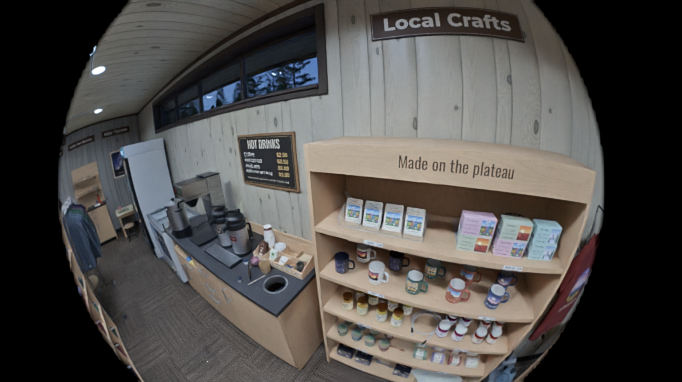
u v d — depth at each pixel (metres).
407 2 0.760
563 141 0.573
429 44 0.796
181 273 2.175
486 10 0.572
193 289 2.161
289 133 1.346
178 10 0.768
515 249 0.580
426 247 0.750
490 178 0.538
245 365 1.310
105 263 2.203
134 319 1.425
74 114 1.228
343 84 1.078
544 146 0.647
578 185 0.355
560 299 0.475
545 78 0.541
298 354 1.269
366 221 0.948
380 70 0.957
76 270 0.768
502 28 0.570
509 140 0.744
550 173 0.420
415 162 0.650
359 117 1.094
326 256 1.115
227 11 0.996
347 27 0.955
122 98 2.032
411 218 0.852
